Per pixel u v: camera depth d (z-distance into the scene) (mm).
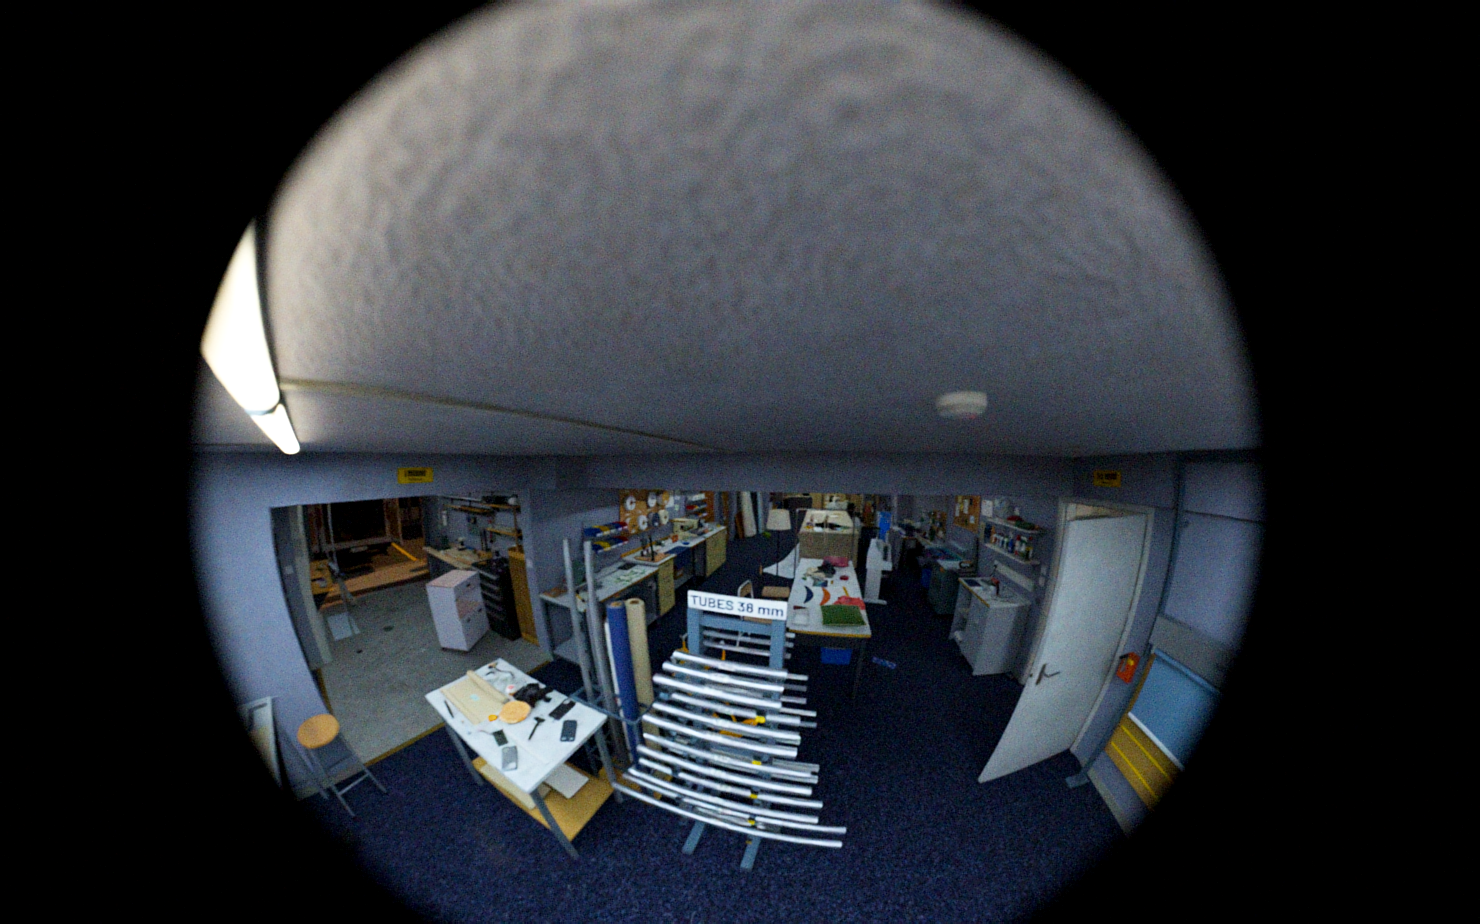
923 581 4856
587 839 926
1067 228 76
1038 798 701
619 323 280
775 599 4693
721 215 140
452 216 95
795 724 947
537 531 2773
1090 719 856
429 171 59
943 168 80
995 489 1835
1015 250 116
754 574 6090
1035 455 1701
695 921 508
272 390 127
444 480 1826
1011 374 332
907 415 732
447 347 259
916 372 398
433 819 633
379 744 910
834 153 89
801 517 13639
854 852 858
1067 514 1734
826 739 1855
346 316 129
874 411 714
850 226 141
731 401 663
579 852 824
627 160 94
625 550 4253
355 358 202
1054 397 384
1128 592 871
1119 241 58
